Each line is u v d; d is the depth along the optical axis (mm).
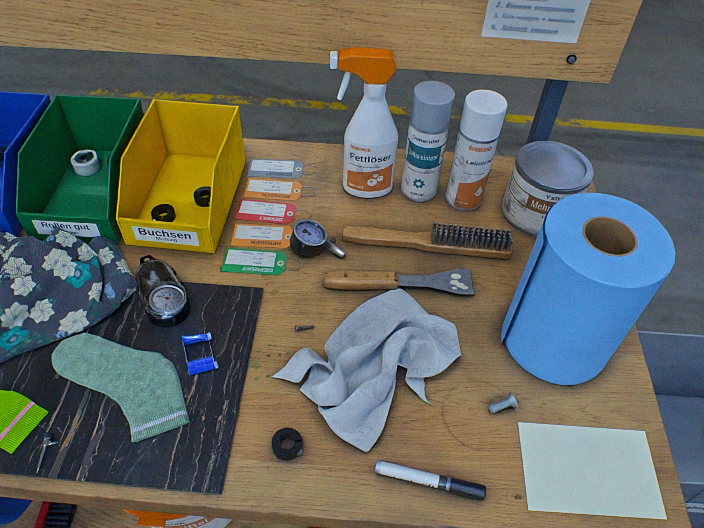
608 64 937
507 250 962
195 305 893
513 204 1002
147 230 937
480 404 804
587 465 751
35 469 724
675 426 1710
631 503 721
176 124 1060
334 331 845
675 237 2217
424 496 722
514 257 979
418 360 825
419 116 929
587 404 808
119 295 877
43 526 1278
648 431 784
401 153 1144
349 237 979
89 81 2768
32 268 895
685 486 1297
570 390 821
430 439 770
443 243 965
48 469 725
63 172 1068
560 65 945
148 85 2758
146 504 714
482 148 940
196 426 768
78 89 2724
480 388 820
